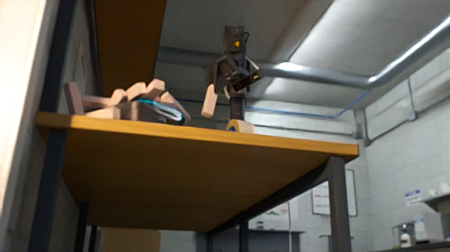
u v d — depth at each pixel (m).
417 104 4.872
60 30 1.042
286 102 5.821
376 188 5.496
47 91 0.982
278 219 5.211
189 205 1.817
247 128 1.247
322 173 1.173
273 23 4.105
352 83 4.464
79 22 1.426
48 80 0.991
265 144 1.048
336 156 1.108
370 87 4.511
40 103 0.969
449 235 4.164
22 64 0.824
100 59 1.857
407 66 4.069
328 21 4.059
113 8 1.515
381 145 5.489
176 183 1.439
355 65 4.839
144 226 2.470
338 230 1.038
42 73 0.970
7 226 0.817
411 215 4.769
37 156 1.011
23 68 0.822
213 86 1.256
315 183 1.211
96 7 1.512
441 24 3.557
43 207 0.894
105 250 2.992
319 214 5.351
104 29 1.640
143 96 1.070
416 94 4.908
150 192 1.583
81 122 0.956
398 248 3.954
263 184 1.429
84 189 1.555
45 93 0.979
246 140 1.040
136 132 0.979
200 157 1.148
